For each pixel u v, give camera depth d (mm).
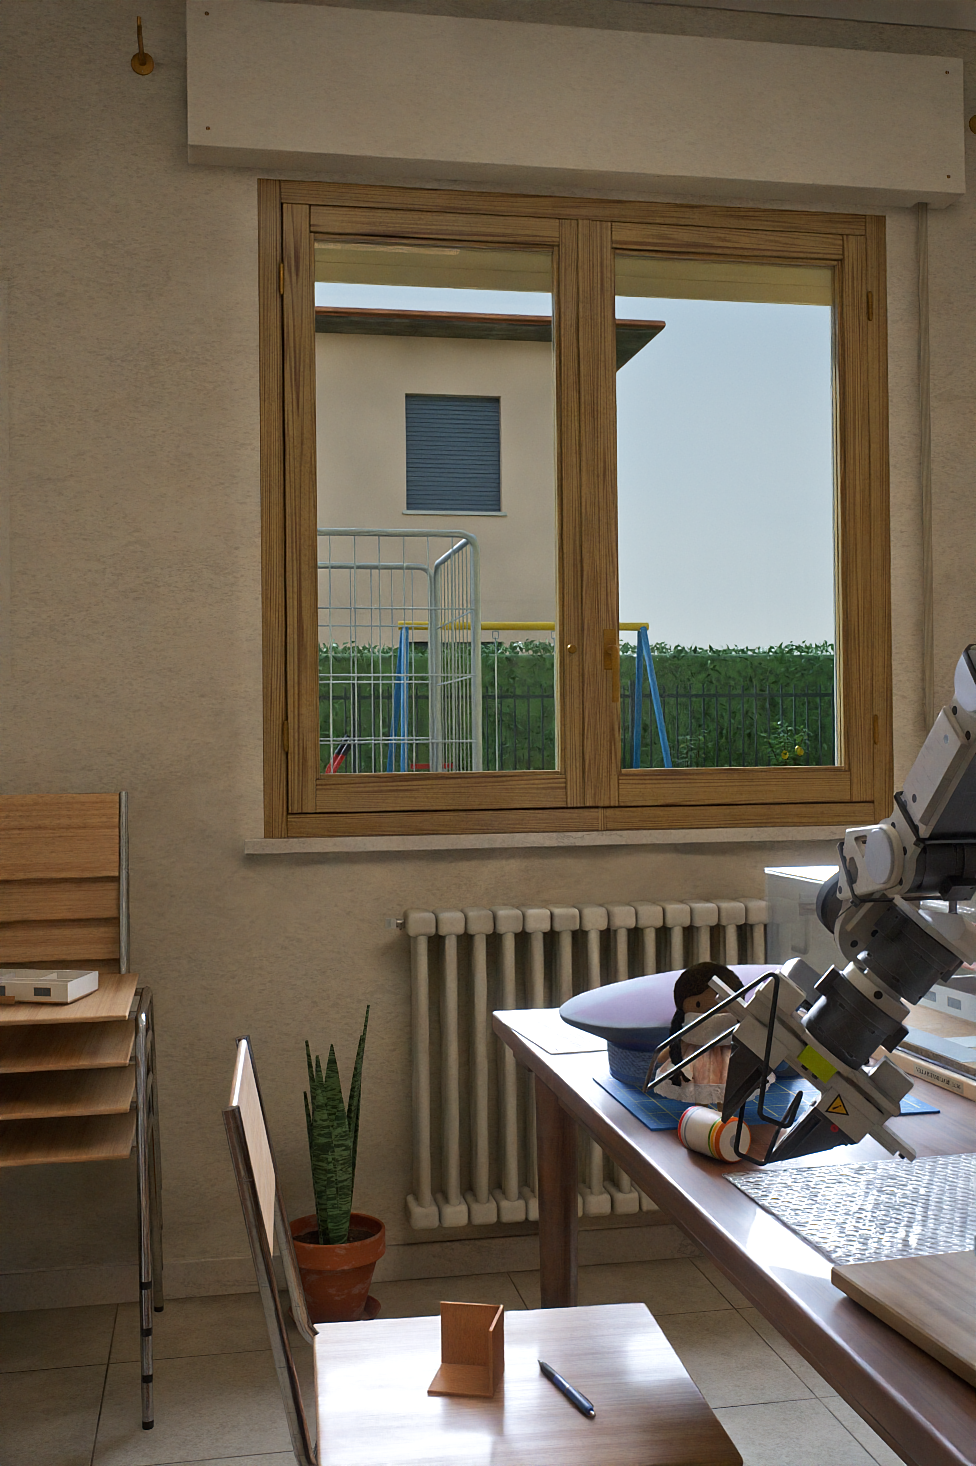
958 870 1089
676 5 3204
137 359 2984
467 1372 1565
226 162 3002
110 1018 2410
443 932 2956
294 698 3029
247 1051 1649
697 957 3097
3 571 2931
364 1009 3055
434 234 3096
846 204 3276
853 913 1176
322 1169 2803
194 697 2997
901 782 3284
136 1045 2465
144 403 2986
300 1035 3029
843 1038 1125
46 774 2941
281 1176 3019
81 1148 2467
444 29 3009
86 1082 2604
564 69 3055
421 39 3000
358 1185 3048
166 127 3001
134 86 2990
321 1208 2815
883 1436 993
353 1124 2821
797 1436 2354
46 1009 2462
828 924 1223
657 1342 1648
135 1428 2408
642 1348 1632
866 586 3268
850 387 3267
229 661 3011
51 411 2952
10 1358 2689
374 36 2982
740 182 3142
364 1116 3052
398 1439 1426
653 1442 1414
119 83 2984
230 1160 3000
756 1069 1158
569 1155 1952
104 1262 2951
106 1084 2588
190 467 3001
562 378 3144
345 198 3070
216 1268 2981
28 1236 2924
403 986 3070
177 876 2987
